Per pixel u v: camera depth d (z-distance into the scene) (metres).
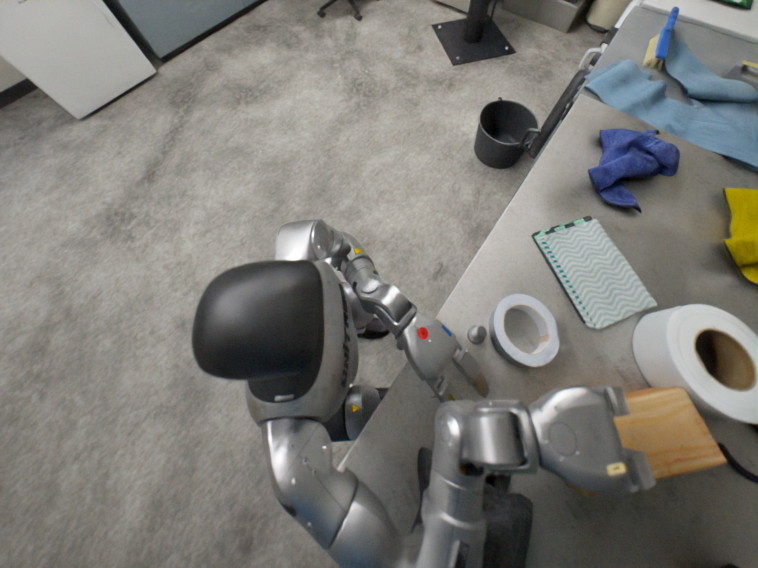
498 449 0.359
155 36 2.357
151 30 2.317
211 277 1.615
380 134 2.061
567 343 0.648
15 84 2.357
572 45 2.440
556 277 0.715
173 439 1.273
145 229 1.776
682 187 0.822
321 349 0.475
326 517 0.380
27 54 1.845
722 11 1.281
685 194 0.812
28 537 1.143
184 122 2.199
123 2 2.111
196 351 0.333
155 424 1.302
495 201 1.767
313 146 2.034
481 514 0.384
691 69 1.110
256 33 2.716
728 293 0.684
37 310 1.568
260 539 1.114
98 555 1.111
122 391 1.369
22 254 1.730
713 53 1.153
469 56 2.409
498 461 0.354
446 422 0.406
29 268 1.686
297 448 0.411
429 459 0.536
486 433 0.369
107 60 2.157
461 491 0.375
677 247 0.741
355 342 0.798
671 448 0.493
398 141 2.023
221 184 1.912
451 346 0.575
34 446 1.282
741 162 0.866
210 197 1.867
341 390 0.492
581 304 0.679
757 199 0.731
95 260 1.692
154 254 1.695
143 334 1.486
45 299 1.595
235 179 1.927
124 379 1.393
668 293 0.689
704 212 0.784
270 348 0.321
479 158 1.912
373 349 1.409
